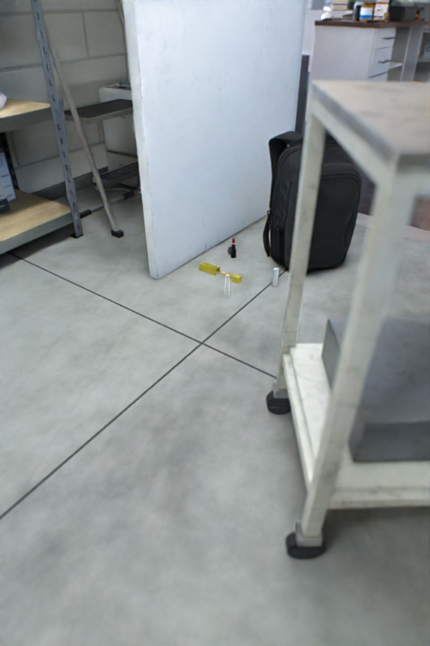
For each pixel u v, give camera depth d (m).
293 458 0.970
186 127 1.385
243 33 1.430
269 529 0.839
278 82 1.698
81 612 0.719
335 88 0.590
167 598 0.739
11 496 0.891
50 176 2.136
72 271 1.622
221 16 1.321
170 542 0.818
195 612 0.721
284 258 1.602
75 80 2.055
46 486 0.911
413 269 1.639
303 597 0.740
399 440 0.670
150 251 1.505
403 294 1.501
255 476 0.933
